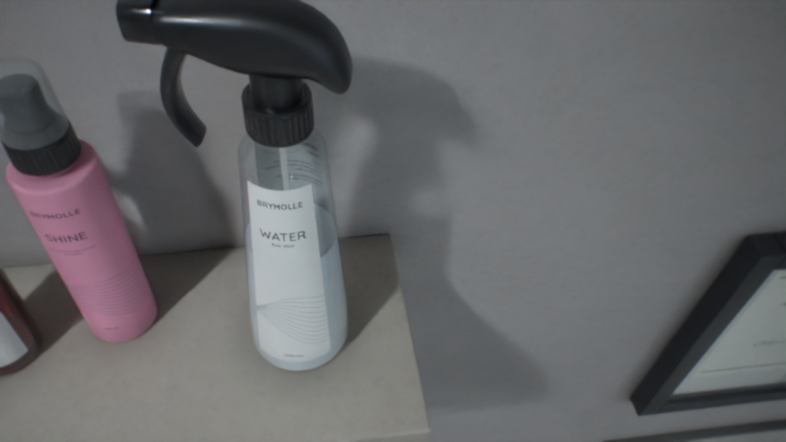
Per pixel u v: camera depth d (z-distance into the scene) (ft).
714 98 1.336
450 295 1.753
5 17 0.997
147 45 1.064
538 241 1.622
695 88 1.308
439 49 1.148
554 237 1.619
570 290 1.817
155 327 1.320
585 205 1.539
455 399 2.248
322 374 1.260
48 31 1.023
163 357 1.275
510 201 1.489
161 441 1.163
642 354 2.180
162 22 0.759
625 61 1.230
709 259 1.794
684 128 1.390
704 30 1.203
